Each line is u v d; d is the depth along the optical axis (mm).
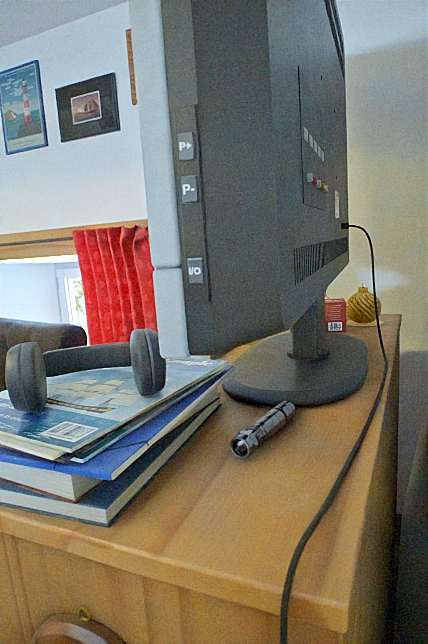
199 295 358
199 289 357
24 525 407
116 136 1699
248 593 315
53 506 409
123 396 500
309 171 511
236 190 348
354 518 376
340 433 539
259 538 360
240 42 328
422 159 1294
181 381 540
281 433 551
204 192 342
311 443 518
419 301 1374
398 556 1329
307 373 713
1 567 454
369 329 1091
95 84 1677
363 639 447
